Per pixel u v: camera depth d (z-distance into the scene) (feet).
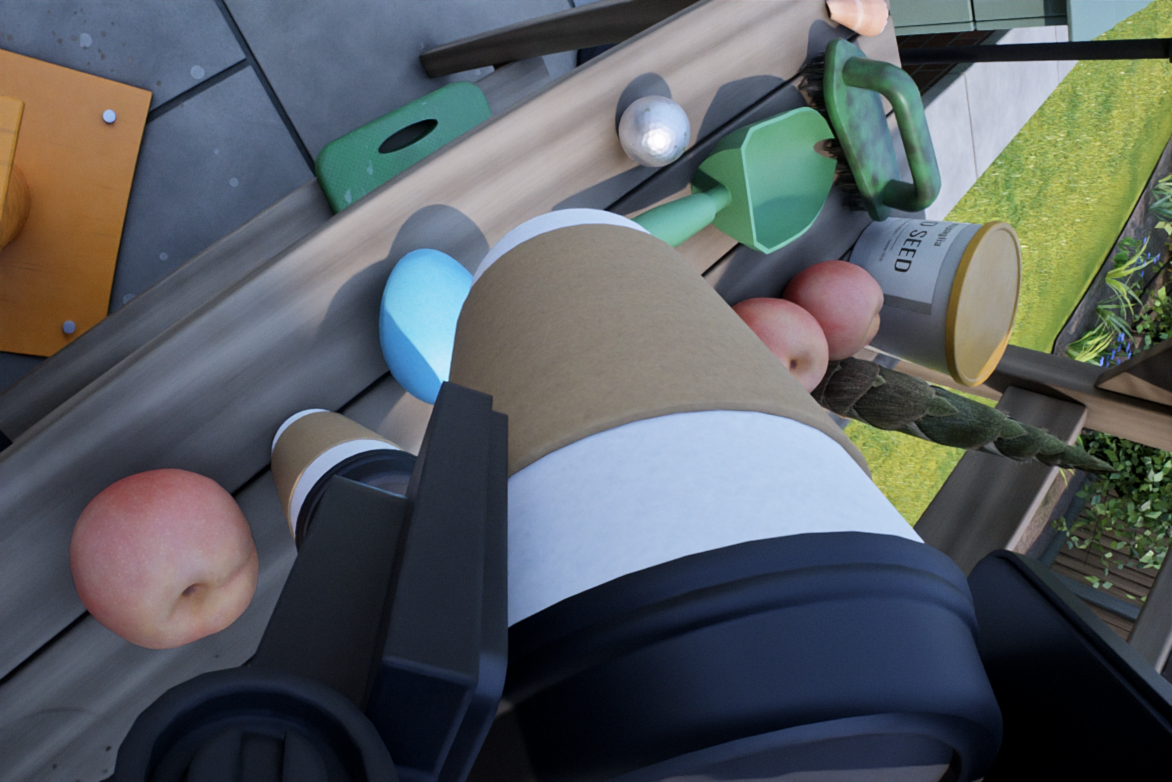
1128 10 3.473
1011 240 1.845
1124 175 13.883
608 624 0.176
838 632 0.172
